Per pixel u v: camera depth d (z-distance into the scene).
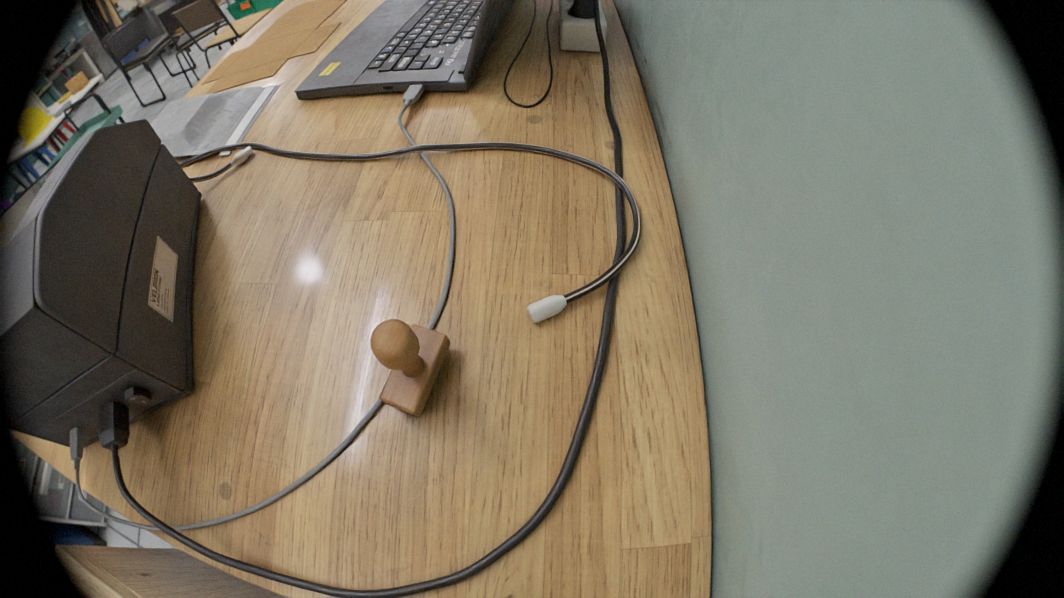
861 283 0.103
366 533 0.191
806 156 0.132
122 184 0.183
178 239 0.257
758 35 0.152
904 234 0.082
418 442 0.219
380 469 0.210
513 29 0.458
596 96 0.375
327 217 0.301
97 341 0.135
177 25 1.544
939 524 0.054
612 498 0.204
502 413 0.228
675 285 0.269
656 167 0.324
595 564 0.185
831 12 0.095
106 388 0.162
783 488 0.136
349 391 0.233
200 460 0.202
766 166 0.165
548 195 0.307
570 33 0.401
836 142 0.111
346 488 0.204
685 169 0.283
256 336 0.250
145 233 0.208
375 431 0.221
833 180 0.116
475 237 0.288
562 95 0.375
